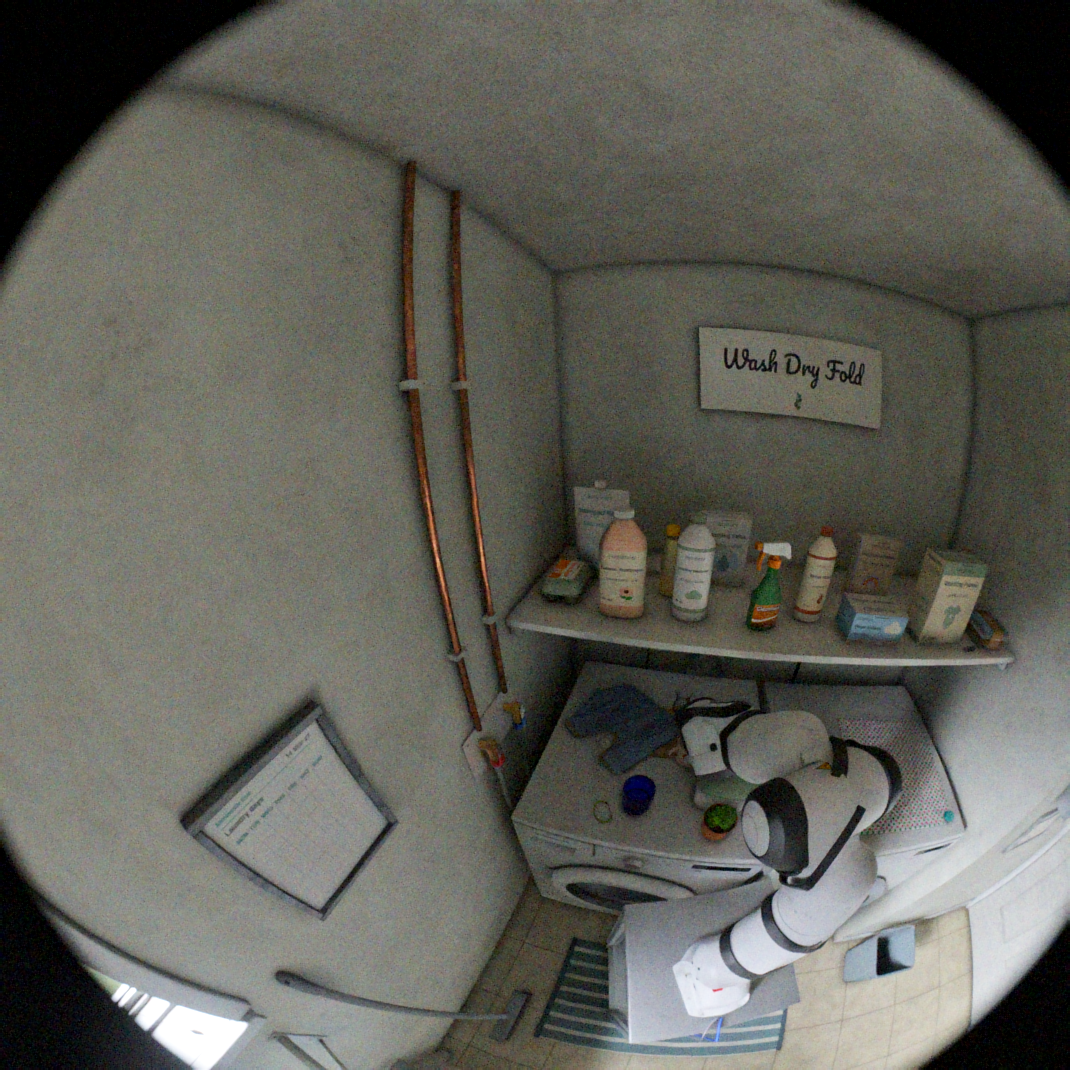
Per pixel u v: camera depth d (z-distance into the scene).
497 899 0.925
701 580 0.783
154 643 0.181
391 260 0.389
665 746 0.965
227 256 0.171
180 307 0.150
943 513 0.775
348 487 0.420
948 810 0.415
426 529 0.588
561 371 1.099
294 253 0.245
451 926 0.631
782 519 1.036
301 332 0.299
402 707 0.544
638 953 0.453
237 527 0.275
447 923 0.615
